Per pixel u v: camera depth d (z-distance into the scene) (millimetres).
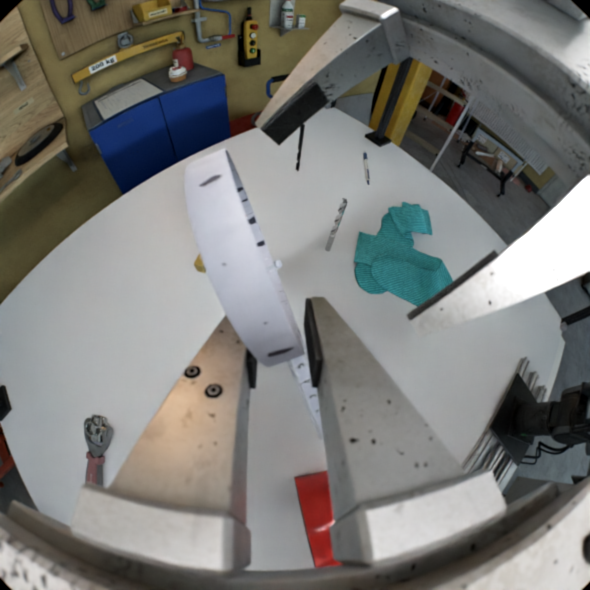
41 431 270
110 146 575
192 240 440
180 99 614
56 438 273
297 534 273
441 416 358
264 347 67
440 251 485
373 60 77
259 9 645
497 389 380
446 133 2287
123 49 481
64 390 309
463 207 556
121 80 606
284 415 345
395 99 483
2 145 389
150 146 687
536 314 457
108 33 392
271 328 63
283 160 544
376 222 494
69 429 286
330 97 91
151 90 568
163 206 467
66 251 409
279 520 281
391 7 52
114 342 356
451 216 534
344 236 471
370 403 55
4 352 305
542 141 55
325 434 65
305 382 137
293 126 97
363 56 74
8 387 281
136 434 307
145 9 392
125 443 298
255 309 59
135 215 454
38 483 226
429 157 1979
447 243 497
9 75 228
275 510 287
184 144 780
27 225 720
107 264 407
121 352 351
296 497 298
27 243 773
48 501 217
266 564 246
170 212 462
